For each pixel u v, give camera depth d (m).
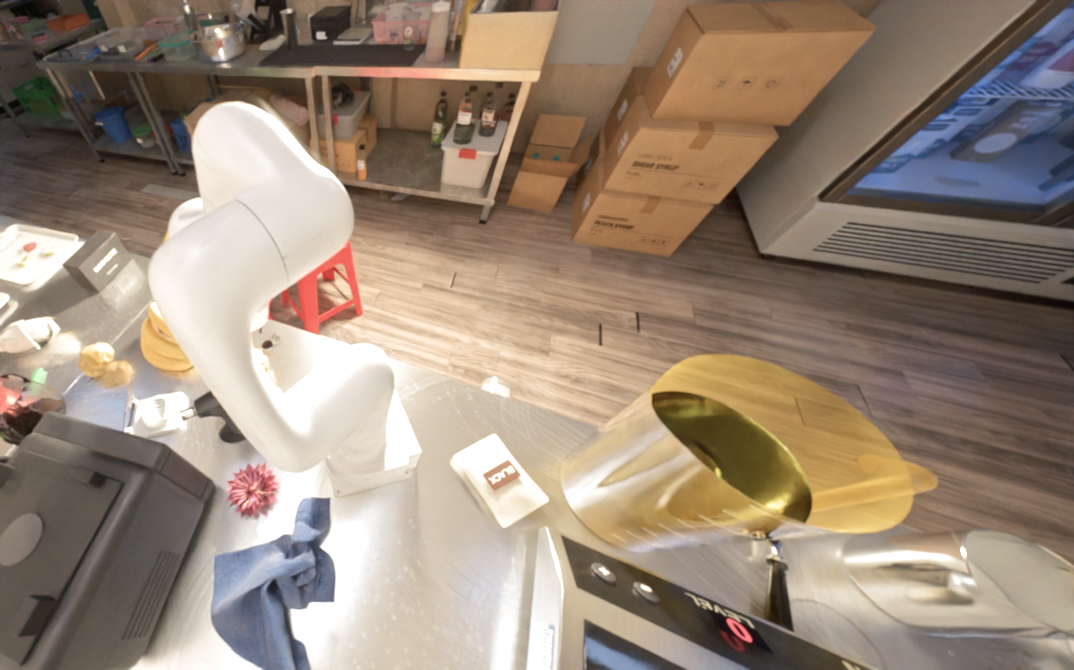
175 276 0.227
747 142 1.380
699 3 1.718
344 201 0.271
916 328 1.406
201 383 0.715
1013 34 1.000
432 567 0.485
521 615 0.444
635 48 1.918
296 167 0.265
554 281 1.774
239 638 0.460
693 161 1.492
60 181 3.150
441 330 1.673
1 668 0.315
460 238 2.054
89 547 0.367
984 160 1.371
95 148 3.148
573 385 1.431
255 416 0.286
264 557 0.510
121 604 0.392
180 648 0.464
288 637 0.436
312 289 1.496
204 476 0.540
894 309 1.467
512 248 1.953
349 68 1.777
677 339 1.500
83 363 0.710
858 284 1.559
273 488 0.558
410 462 0.538
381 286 1.895
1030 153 1.380
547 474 0.538
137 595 0.417
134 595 0.412
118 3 2.925
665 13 1.786
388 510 0.534
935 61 1.167
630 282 1.714
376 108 2.609
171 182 2.892
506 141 1.728
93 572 0.355
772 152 1.745
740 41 1.262
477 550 0.490
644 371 1.431
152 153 2.885
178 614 0.486
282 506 0.555
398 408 0.553
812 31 1.185
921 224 1.341
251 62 2.018
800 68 1.253
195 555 0.528
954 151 1.413
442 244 2.041
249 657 0.449
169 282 0.228
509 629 0.437
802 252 1.559
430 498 0.537
